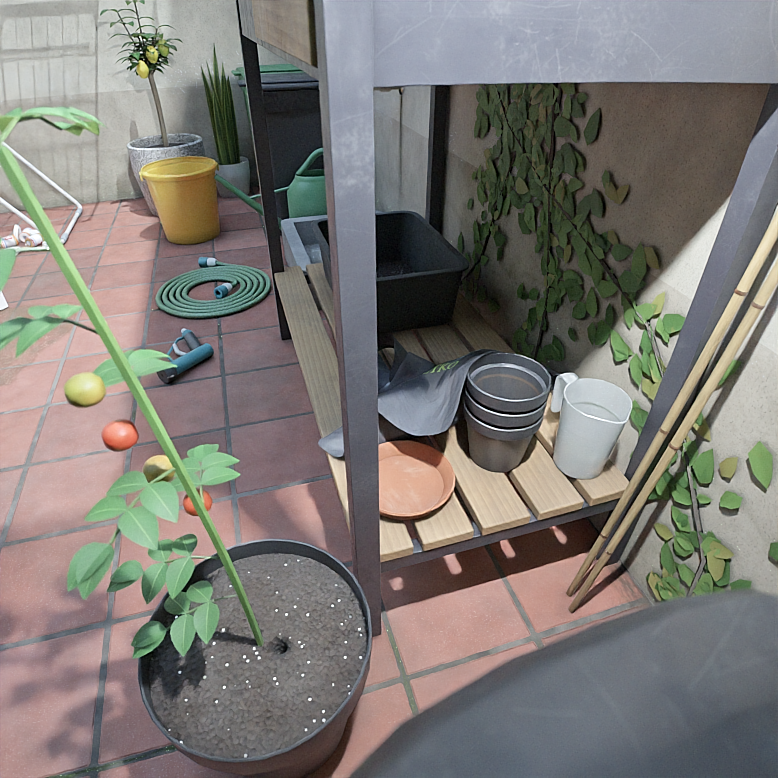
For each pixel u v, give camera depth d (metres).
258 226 2.067
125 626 0.750
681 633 0.151
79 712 0.654
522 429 0.670
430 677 0.698
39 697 0.666
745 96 0.499
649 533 0.764
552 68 0.354
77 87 2.070
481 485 0.720
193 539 0.459
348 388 0.462
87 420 1.120
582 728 0.129
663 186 0.624
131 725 0.644
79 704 0.662
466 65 0.337
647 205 0.655
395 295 0.981
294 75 1.803
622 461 0.798
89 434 1.084
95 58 2.032
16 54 1.943
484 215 1.084
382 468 0.739
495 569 0.833
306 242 1.789
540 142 0.842
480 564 0.841
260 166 1.113
